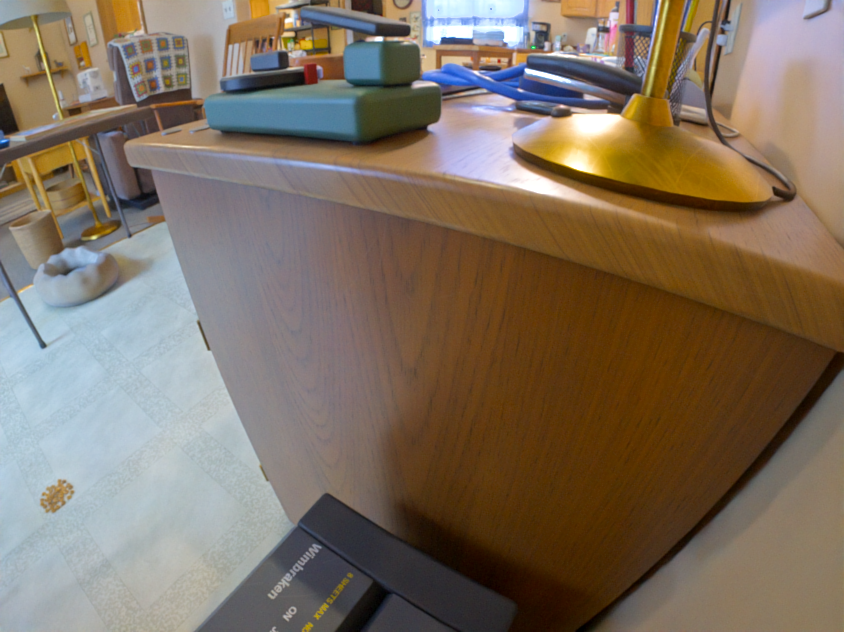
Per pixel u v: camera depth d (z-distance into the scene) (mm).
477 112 354
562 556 311
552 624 399
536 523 305
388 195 202
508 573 381
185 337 1306
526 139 211
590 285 182
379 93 220
